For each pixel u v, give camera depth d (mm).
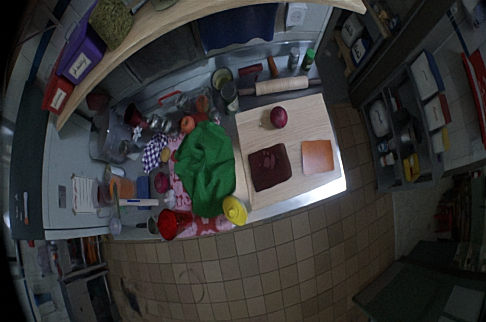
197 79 697
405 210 1430
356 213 1448
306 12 510
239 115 644
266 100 678
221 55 630
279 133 633
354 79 1560
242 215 465
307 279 1354
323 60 1728
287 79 644
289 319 1283
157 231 492
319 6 479
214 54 628
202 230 592
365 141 1574
